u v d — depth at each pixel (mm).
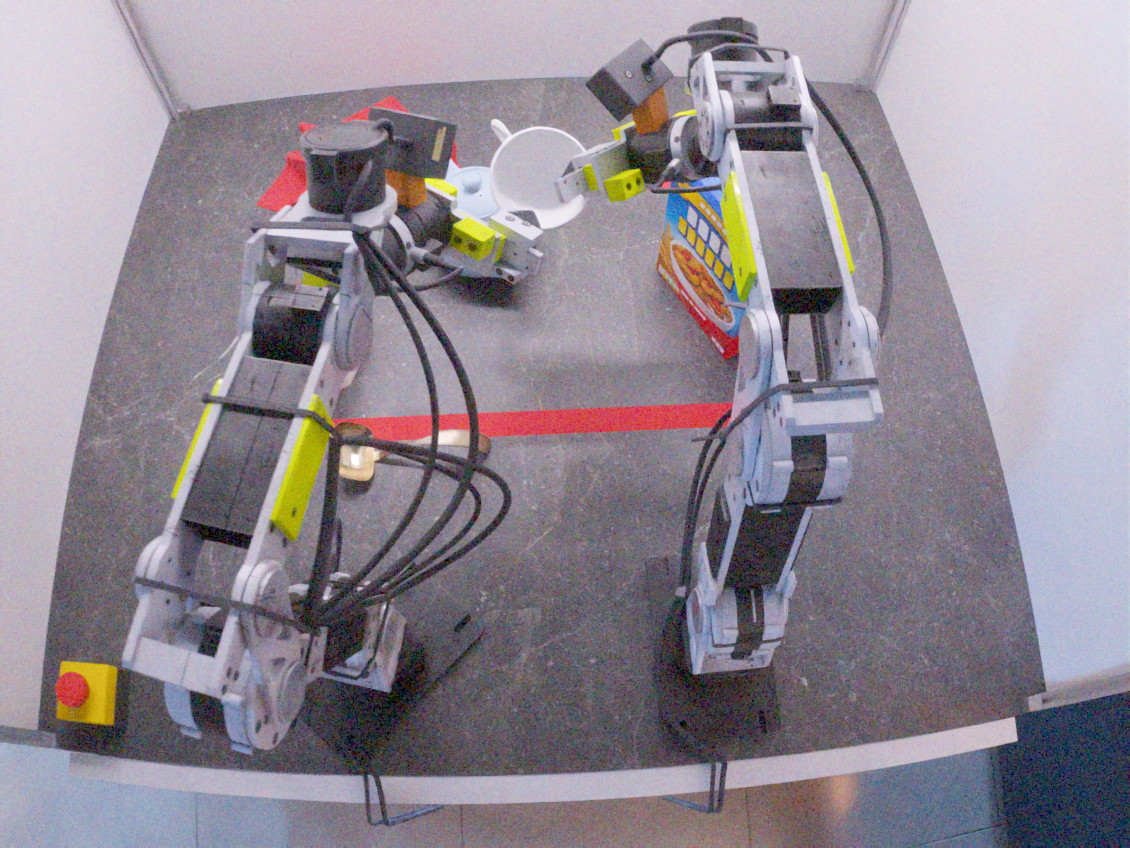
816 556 870
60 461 881
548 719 793
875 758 772
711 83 533
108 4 935
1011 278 869
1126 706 1029
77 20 861
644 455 923
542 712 796
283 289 489
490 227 636
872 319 464
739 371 515
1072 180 718
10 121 746
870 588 852
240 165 1128
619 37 1134
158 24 1017
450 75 1188
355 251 472
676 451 926
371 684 724
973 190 939
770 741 781
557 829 1483
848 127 1170
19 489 787
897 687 802
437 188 620
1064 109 711
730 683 799
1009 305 880
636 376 969
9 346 775
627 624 837
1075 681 734
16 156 766
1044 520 817
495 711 796
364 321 503
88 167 937
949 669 809
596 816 1495
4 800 1442
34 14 764
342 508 892
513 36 1124
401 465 916
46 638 811
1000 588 849
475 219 641
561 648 826
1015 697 791
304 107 1182
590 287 1025
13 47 733
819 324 576
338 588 672
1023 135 801
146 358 979
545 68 1187
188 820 1459
